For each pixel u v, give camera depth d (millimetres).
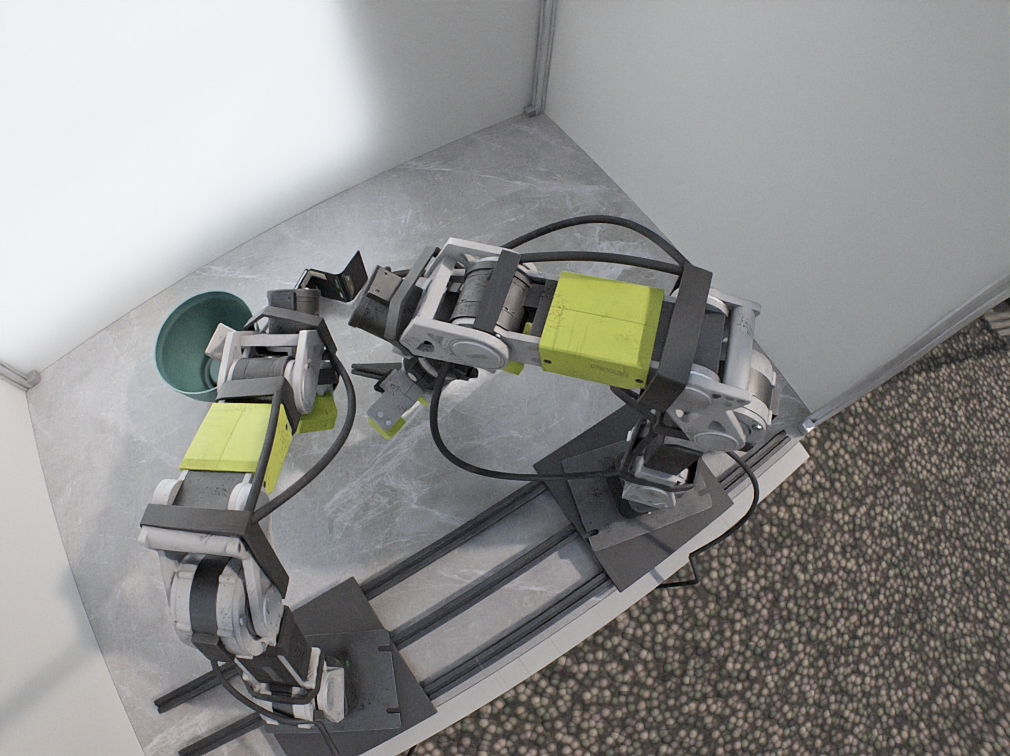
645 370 360
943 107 388
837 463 1719
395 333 420
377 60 740
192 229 795
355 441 769
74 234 648
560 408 797
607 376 386
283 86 685
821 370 739
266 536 378
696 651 1488
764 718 1400
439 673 656
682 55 648
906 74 401
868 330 620
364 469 755
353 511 732
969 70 358
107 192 636
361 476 751
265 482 397
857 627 1501
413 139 929
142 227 725
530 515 738
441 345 407
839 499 1670
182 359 759
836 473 1705
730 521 742
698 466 573
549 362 395
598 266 891
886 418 1788
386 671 623
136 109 569
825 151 542
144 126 596
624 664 1475
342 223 912
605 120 882
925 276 499
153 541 326
